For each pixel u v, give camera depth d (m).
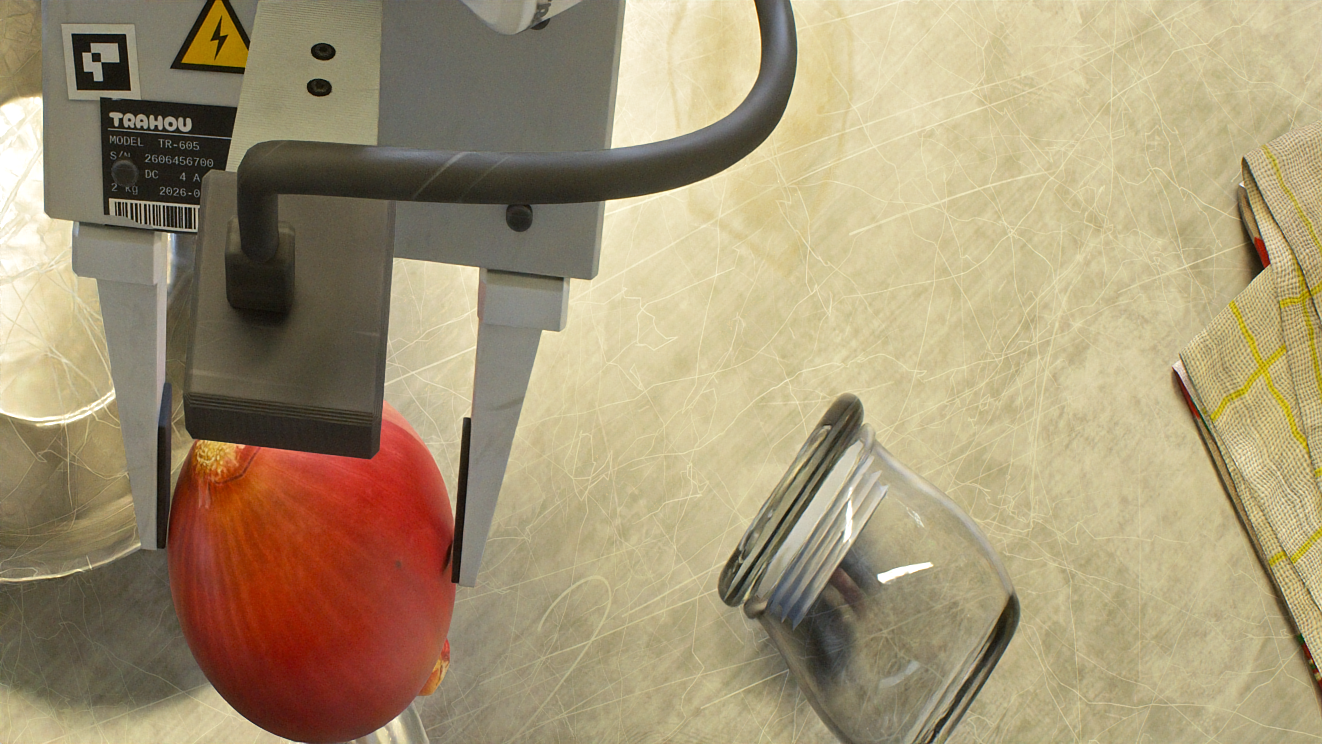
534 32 0.692
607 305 1.080
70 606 1.070
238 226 0.572
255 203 0.550
